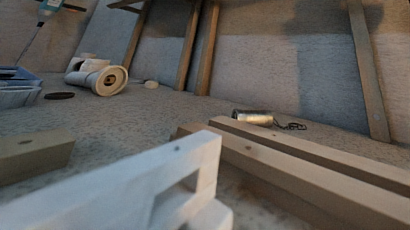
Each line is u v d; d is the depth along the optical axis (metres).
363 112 0.272
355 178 0.120
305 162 0.123
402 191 0.107
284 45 0.384
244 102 0.384
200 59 0.459
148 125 0.213
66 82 0.413
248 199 0.110
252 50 0.423
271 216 0.099
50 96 0.284
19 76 0.452
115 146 0.159
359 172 0.120
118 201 0.058
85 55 0.546
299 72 0.345
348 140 0.222
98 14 1.189
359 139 0.229
